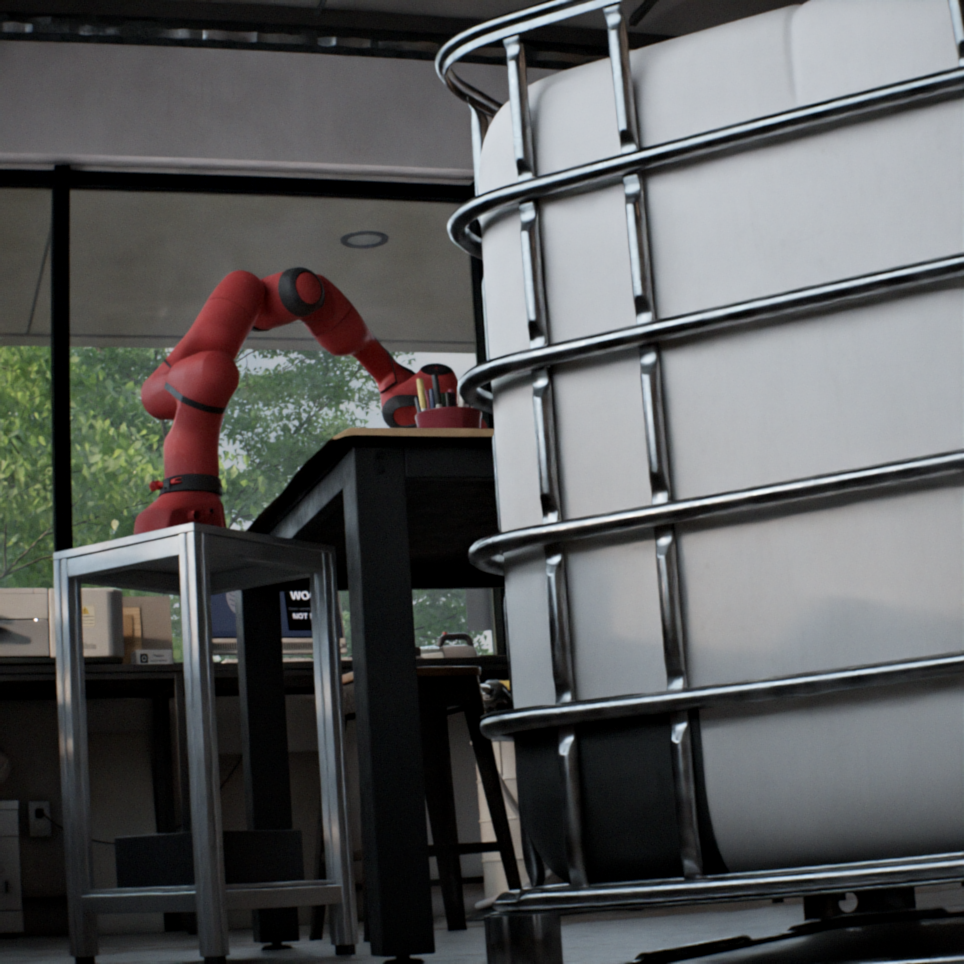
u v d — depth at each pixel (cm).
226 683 630.4
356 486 316.5
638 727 211.6
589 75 231.4
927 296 202.1
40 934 611.8
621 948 309.9
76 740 353.5
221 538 347.9
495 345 232.8
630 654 213.9
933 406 199.9
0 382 1330.0
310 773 652.6
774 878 197.0
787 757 202.3
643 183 222.4
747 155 215.9
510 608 226.8
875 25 210.5
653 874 212.4
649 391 215.2
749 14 797.0
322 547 371.9
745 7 797.2
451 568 443.5
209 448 369.8
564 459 222.2
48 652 577.6
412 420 414.4
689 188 219.1
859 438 203.8
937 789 193.8
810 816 201.0
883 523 200.9
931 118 204.9
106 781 627.9
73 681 355.9
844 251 207.9
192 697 336.8
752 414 210.7
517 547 220.4
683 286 217.6
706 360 214.7
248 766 413.3
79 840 349.0
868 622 200.0
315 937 460.7
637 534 215.8
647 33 771.1
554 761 216.8
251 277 388.2
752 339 212.1
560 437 222.9
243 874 344.5
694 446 213.8
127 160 688.5
